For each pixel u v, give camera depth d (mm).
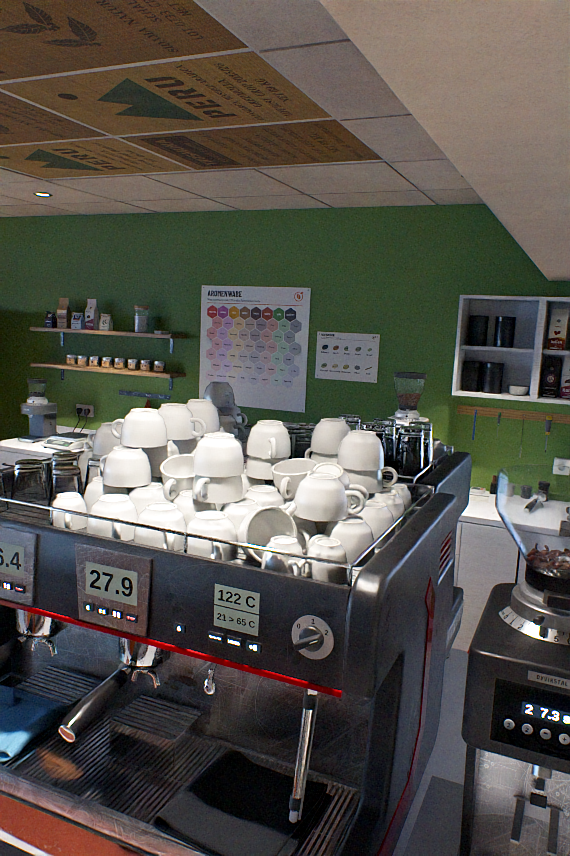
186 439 1312
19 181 3681
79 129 2616
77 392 5076
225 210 4374
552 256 2468
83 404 5067
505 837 1006
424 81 760
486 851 1020
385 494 1208
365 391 4161
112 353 4900
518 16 593
